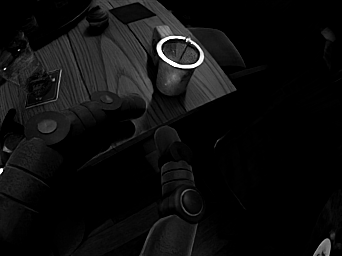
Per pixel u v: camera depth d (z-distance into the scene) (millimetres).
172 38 211
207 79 327
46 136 51
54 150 52
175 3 778
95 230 821
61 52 266
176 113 291
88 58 277
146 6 354
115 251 817
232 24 626
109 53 290
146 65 301
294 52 443
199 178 1037
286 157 710
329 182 487
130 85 283
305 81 149
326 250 309
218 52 555
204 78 326
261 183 623
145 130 271
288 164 741
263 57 602
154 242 67
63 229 631
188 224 76
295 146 726
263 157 654
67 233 633
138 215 901
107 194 888
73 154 81
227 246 971
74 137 64
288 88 179
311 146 623
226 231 995
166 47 227
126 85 282
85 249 775
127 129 121
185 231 73
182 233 71
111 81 277
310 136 608
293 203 766
